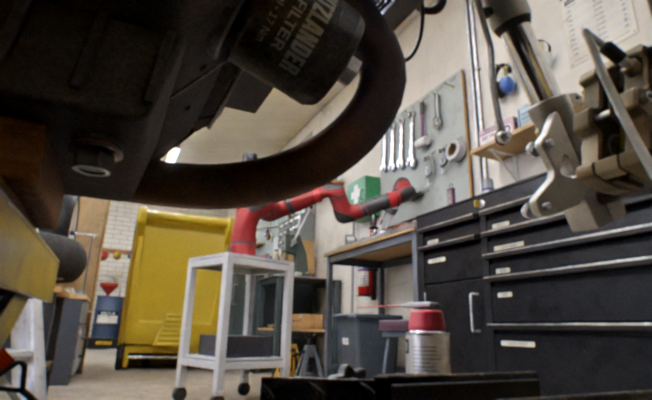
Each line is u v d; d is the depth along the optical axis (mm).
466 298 1678
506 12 623
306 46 247
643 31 1721
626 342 1135
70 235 3244
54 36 197
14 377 1147
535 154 605
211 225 3908
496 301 1545
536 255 1440
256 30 242
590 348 1218
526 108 2015
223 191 391
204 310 3811
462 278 1714
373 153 3541
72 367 2624
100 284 6522
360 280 3193
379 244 2416
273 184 382
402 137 3129
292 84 263
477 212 1691
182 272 3811
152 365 3990
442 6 751
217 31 241
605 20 1873
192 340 3670
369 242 2469
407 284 2883
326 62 252
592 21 1928
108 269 7066
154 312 3649
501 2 624
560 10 2094
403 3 506
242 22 239
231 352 2120
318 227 4307
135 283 3623
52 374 2563
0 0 191
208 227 3989
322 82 258
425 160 2792
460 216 1774
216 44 248
